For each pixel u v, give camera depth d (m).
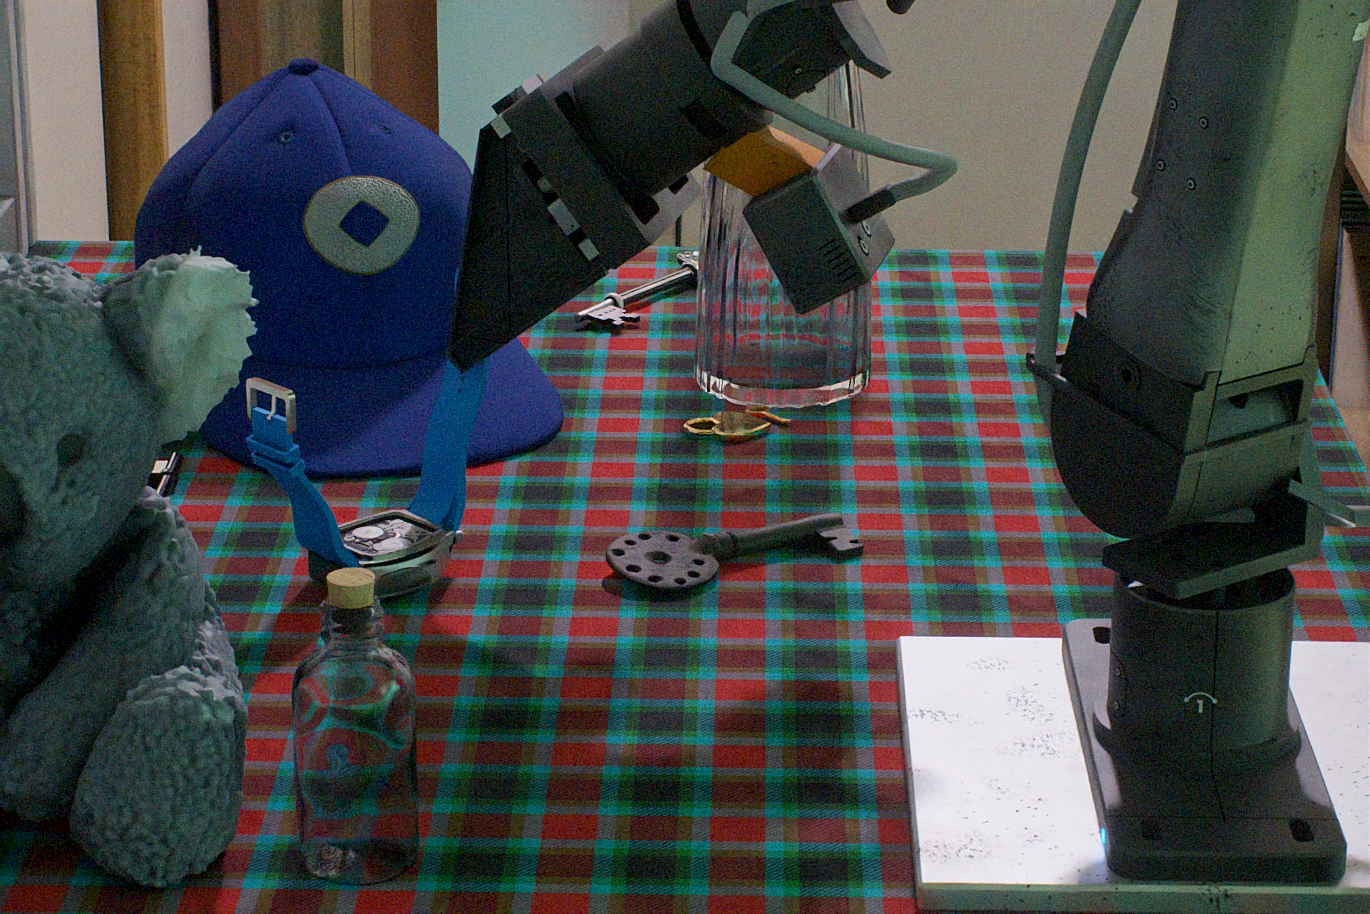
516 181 1.305
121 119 2.836
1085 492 1.141
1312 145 1.068
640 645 1.274
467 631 1.285
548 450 1.470
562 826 1.133
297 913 1.075
